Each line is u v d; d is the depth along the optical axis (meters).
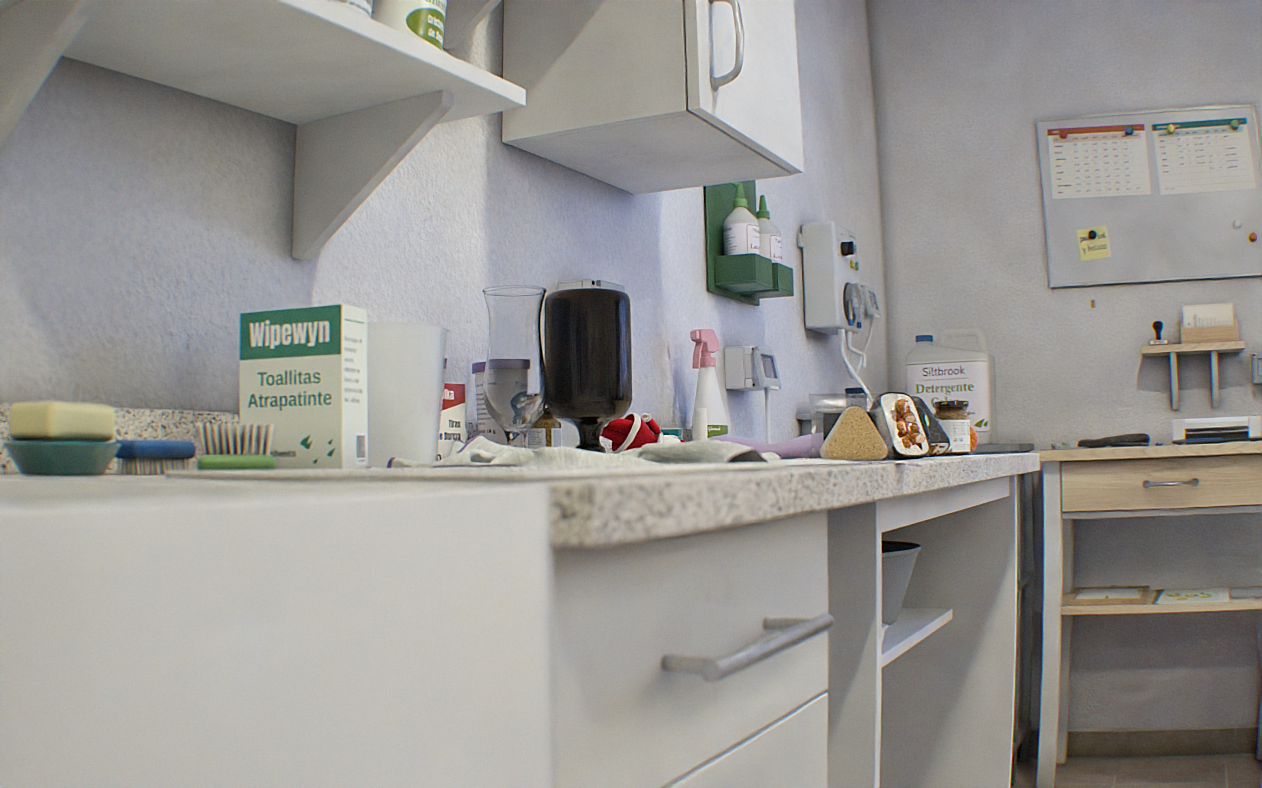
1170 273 2.976
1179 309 2.970
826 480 0.816
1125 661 2.993
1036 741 3.087
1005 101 3.219
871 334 2.981
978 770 1.853
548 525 0.488
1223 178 2.904
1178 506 2.620
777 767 0.814
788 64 1.771
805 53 2.827
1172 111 2.974
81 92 0.947
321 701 0.355
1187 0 2.956
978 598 1.873
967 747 1.865
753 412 2.379
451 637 0.420
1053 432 3.129
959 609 1.888
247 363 1.032
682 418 2.072
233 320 1.129
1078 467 2.746
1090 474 2.730
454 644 0.421
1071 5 3.125
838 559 1.090
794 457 1.811
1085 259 3.092
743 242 2.200
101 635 0.278
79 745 0.267
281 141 1.196
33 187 0.902
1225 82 2.907
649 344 1.968
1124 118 3.044
